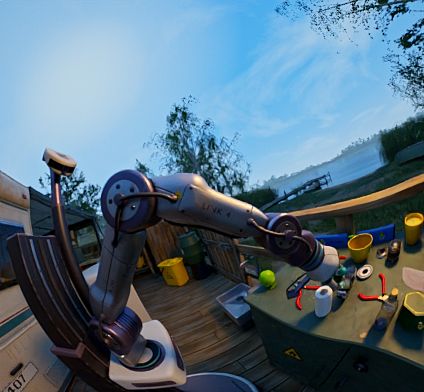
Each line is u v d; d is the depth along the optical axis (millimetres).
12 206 356
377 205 249
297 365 163
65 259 251
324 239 473
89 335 137
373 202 266
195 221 188
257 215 190
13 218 351
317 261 177
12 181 358
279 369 265
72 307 161
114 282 169
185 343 831
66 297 163
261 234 187
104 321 149
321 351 103
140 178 173
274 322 293
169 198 173
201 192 186
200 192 185
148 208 169
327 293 193
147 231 2982
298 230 179
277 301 336
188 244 2214
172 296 1833
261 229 176
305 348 163
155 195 167
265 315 313
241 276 1384
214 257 2077
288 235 167
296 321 221
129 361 119
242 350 620
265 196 13888
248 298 413
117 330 150
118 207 160
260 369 361
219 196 194
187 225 218
